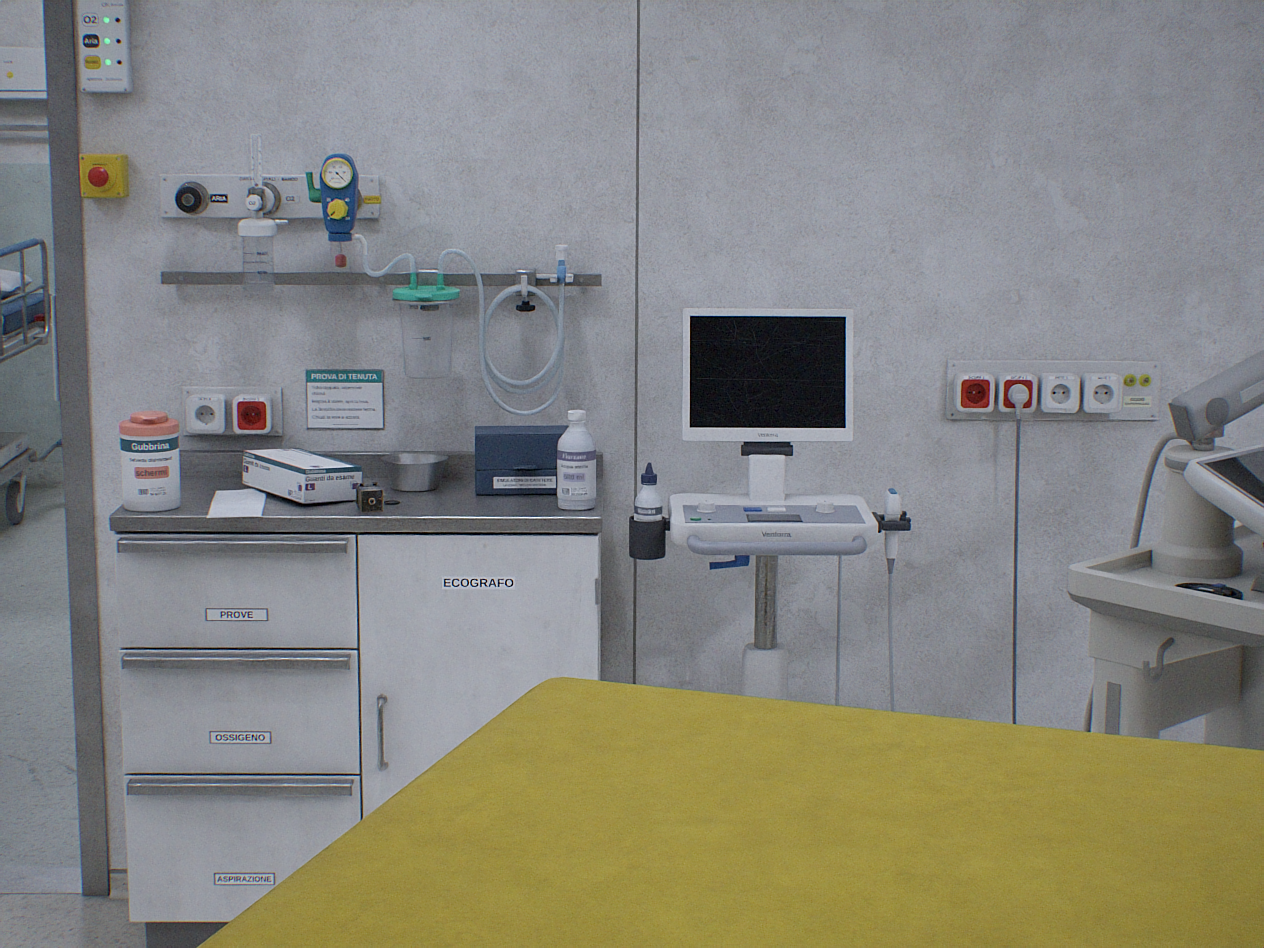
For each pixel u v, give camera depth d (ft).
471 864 3.841
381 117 13.900
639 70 13.871
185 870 13.456
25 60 27.538
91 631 14.489
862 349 14.222
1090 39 13.865
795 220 14.058
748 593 14.522
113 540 14.398
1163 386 14.294
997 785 4.236
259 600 13.139
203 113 13.881
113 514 13.048
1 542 25.559
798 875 3.792
